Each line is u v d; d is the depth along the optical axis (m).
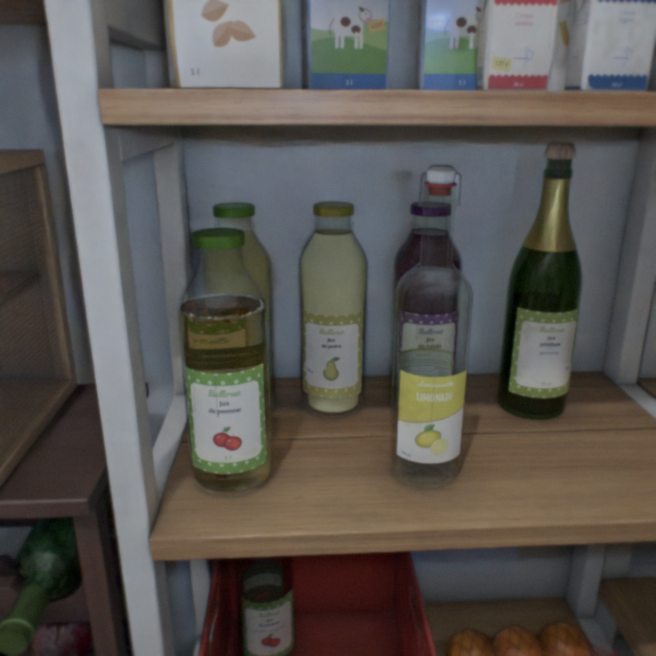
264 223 0.833
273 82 0.515
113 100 0.442
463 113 0.460
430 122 0.461
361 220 0.840
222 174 0.809
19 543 0.977
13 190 0.734
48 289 0.764
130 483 0.556
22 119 0.772
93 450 0.674
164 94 0.443
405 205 0.837
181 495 0.632
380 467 0.682
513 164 0.827
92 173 0.466
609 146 0.827
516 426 0.769
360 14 0.648
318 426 0.768
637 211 0.826
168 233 0.778
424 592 1.059
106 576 0.643
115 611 0.671
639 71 0.527
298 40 0.761
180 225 0.776
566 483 0.654
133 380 0.529
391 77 0.782
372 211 0.837
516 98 0.459
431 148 0.814
